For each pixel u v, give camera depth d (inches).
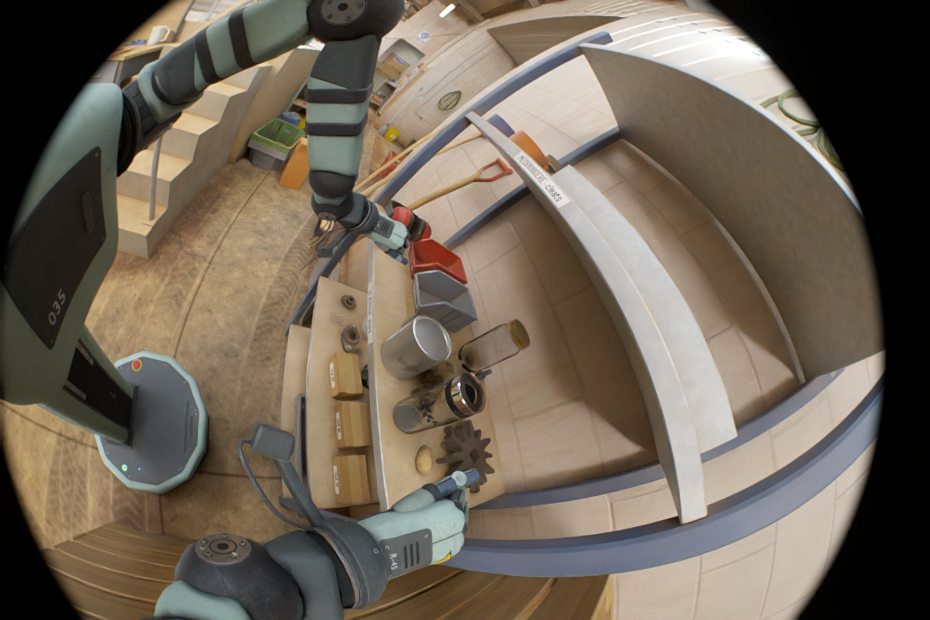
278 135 58.99
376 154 123.54
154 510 16.62
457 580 18.11
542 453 21.63
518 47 74.26
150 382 19.49
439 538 5.98
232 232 44.90
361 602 3.65
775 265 5.79
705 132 5.75
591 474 17.82
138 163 14.30
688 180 12.09
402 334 16.97
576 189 11.89
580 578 12.79
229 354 38.19
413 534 5.57
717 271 12.02
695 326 6.66
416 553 5.41
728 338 11.17
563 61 10.96
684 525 4.03
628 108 12.14
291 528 33.63
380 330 19.43
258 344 43.68
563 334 22.75
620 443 16.78
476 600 14.47
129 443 14.07
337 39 3.27
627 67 6.94
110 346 17.98
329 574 3.43
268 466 36.24
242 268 45.28
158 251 28.53
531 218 27.80
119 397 12.53
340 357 30.83
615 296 7.49
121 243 19.12
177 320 30.92
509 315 27.73
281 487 36.22
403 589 16.98
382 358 18.20
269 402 41.41
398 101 129.50
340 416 28.22
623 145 18.73
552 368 22.93
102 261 3.52
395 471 15.20
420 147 59.12
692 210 13.45
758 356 8.75
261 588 2.25
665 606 7.74
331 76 4.70
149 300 26.28
